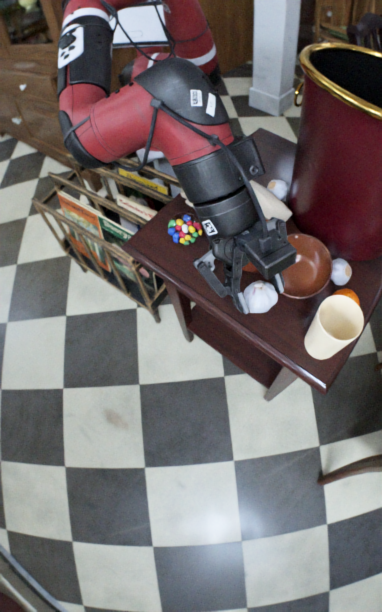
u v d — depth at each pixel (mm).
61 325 1302
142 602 802
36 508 977
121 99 321
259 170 377
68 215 1089
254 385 1148
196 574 855
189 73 297
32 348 1266
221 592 813
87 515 969
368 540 839
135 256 680
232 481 1006
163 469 1040
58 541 918
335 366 543
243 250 404
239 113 1851
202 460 1047
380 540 829
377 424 1036
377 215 488
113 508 981
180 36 564
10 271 1446
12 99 1372
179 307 936
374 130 352
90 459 1065
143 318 1291
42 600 782
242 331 592
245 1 1674
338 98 347
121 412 1137
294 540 885
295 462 1015
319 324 456
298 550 865
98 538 928
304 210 607
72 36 359
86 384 1189
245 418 1100
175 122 321
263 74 1624
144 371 1199
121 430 1108
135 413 1133
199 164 347
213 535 922
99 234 1041
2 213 1633
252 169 371
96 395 1169
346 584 765
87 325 1294
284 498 961
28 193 1677
